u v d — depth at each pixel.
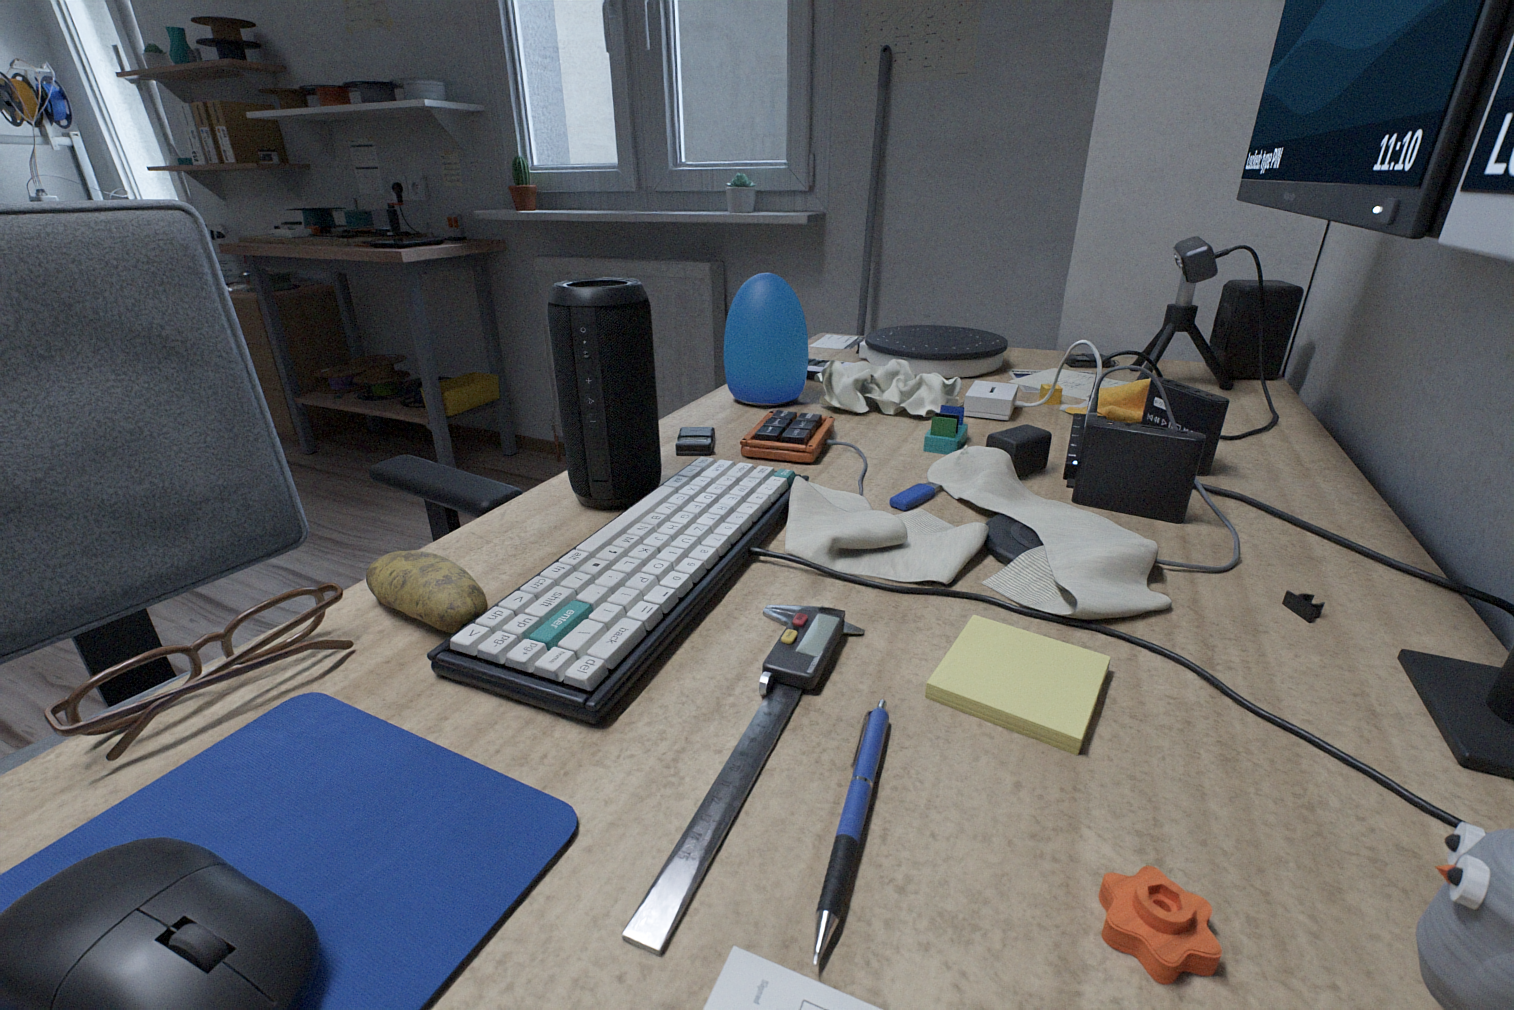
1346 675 0.388
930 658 0.406
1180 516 0.555
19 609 0.724
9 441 0.703
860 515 0.532
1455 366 0.572
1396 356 0.683
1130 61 0.979
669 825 0.303
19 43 3.107
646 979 0.245
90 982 0.209
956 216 1.901
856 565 0.499
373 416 3.082
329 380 2.825
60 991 0.208
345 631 0.437
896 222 1.970
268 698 0.381
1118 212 1.051
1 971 0.213
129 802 0.313
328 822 0.302
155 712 0.342
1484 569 0.486
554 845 0.290
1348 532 0.542
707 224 2.205
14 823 0.308
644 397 0.564
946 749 0.342
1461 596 0.459
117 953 0.215
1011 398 0.785
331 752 0.339
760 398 0.838
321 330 2.941
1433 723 0.354
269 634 0.386
